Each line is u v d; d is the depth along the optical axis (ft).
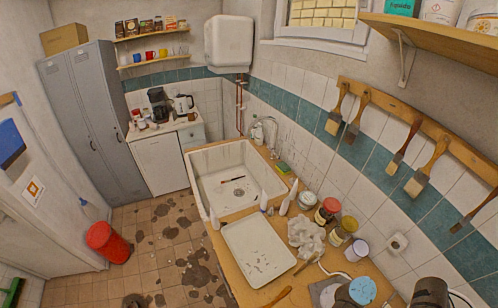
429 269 1.046
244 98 4.637
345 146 2.067
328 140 2.326
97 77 2.835
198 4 3.881
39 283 1.993
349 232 1.837
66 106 2.663
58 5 1.610
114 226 4.749
